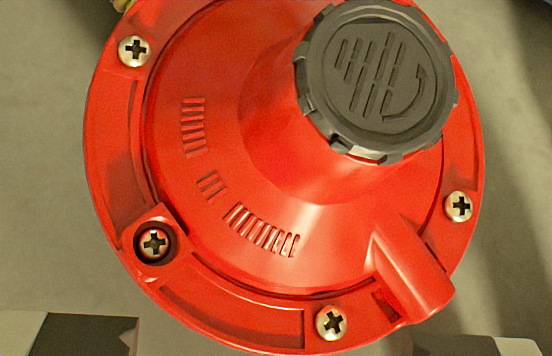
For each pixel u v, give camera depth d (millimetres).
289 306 252
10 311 117
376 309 260
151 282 242
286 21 265
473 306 308
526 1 354
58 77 285
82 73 288
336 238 251
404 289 256
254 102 240
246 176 245
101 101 253
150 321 273
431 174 272
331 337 250
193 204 245
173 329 274
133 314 272
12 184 271
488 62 340
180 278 246
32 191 273
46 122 280
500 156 329
